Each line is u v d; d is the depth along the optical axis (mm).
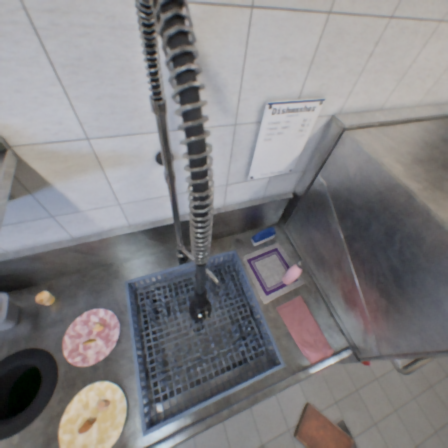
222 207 947
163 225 862
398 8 533
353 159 708
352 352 916
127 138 560
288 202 1116
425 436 1474
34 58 385
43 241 749
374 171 651
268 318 948
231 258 1070
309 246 1038
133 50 423
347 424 1461
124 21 387
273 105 612
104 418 705
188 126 177
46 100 439
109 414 712
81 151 546
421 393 1614
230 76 525
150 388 781
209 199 223
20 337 805
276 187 979
